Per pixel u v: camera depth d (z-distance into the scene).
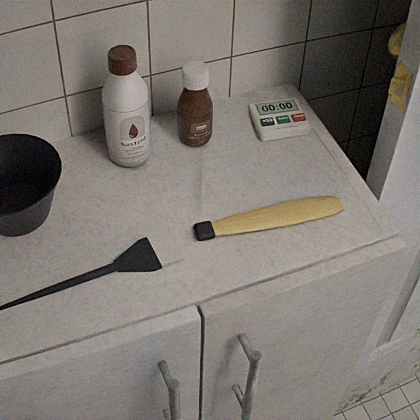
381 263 0.740
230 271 0.707
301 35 0.856
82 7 0.702
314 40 0.871
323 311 0.771
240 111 0.868
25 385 0.640
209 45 0.812
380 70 0.965
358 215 0.761
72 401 0.701
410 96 0.700
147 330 0.660
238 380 0.824
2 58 0.708
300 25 0.842
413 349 1.341
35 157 0.750
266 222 0.741
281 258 0.719
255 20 0.809
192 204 0.765
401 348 1.298
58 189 0.774
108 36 0.745
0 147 0.743
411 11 0.648
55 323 0.660
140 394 0.749
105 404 0.736
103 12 0.718
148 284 0.694
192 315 0.673
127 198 0.768
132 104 0.725
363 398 1.442
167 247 0.716
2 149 0.745
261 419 0.968
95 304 0.676
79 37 0.730
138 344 0.662
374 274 0.753
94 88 0.792
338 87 0.958
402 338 1.285
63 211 0.753
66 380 0.663
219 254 0.721
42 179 0.758
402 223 0.902
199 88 0.759
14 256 0.711
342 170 0.806
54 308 0.671
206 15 0.776
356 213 0.763
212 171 0.798
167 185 0.782
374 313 0.837
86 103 0.804
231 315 0.691
